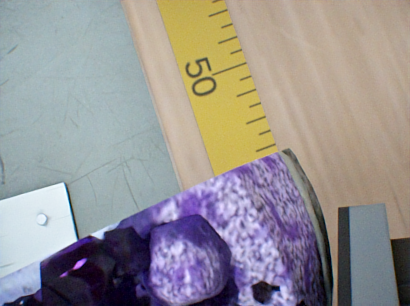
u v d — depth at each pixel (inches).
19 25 47.32
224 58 9.44
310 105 9.34
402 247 3.44
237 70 9.40
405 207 9.06
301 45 9.53
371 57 9.50
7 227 43.83
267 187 3.22
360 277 2.97
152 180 45.09
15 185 44.92
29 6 47.63
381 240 3.23
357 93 9.39
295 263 3.19
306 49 9.52
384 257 3.08
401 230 8.99
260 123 9.25
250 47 9.51
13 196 44.77
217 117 9.26
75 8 47.63
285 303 3.11
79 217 44.52
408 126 9.30
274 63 9.47
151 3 9.64
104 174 45.14
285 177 3.40
